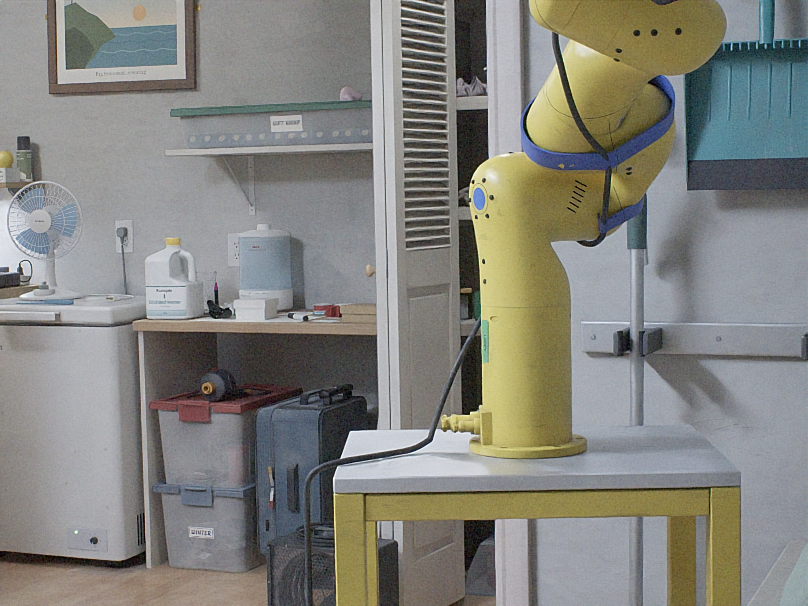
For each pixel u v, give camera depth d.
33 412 4.928
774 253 2.339
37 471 4.939
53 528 4.932
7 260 5.632
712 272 2.377
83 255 5.505
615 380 2.448
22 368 4.931
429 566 4.240
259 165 5.210
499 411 1.598
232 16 5.207
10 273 5.422
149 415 4.902
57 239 5.114
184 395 5.034
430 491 1.494
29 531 4.969
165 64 5.307
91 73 5.423
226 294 5.296
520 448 1.581
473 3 4.715
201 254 5.321
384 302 4.068
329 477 4.741
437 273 4.254
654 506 1.491
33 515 4.958
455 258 4.350
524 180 1.566
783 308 2.340
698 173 2.330
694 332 2.380
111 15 5.375
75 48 5.441
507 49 2.461
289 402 4.891
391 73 4.010
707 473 1.486
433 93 4.217
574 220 1.600
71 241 5.520
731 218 2.359
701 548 2.416
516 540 2.518
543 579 2.520
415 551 4.186
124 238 5.427
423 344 4.196
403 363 4.085
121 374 4.836
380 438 1.725
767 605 0.996
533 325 1.579
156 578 4.788
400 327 4.067
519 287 1.577
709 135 2.331
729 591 1.494
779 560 1.114
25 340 4.918
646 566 2.452
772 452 2.362
